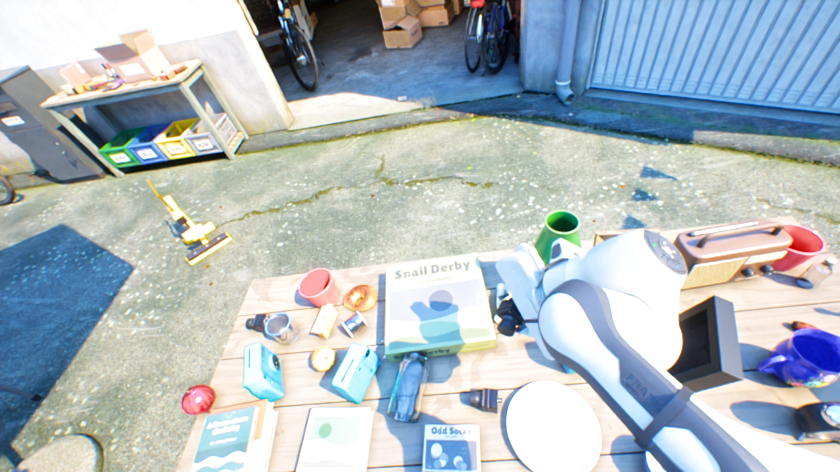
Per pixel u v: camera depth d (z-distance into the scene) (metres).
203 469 0.755
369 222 2.446
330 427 0.821
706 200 2.088
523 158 2.655
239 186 3.042
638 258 0.415
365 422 0.815
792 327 0.837
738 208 2.009
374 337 1.001
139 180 3.414
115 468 1.589
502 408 0.820
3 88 2.832
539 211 2.251
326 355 0.916
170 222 2.841
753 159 2.254
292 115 3.741
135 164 3.405
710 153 2.357
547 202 2.293
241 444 0.777
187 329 2.065
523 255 0.597
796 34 2.243
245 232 2.595
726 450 0.254
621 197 2.217
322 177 2.925
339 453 0.780
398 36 4.626
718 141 2.436
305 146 3.333
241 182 3.081
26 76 2.997
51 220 3.169
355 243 2.326
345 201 2.652
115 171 3.446
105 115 3.406
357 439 0.793
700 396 0.771
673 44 2.638
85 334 2.169
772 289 0.908
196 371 1.863
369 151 3.084
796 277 0.919
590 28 2.720
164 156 3.341
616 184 2.304
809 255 0.859
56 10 2.805
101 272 2.552
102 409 1.801
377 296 1.097
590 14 2.656
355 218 2.500
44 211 3.302
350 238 2.366
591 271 0.467
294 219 2.605
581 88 3.076
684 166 2.314
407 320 0.951
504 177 2.540
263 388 0.855
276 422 0.881
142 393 1.826
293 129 3.626
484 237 2.176
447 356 0.927
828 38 2.179
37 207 3.377
